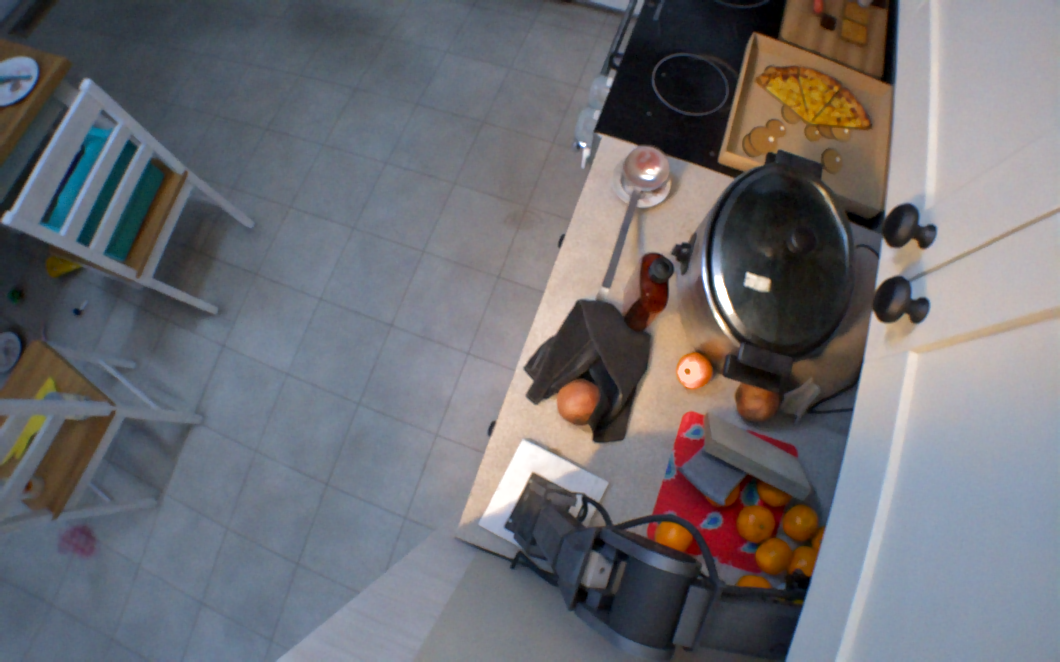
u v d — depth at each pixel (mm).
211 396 1720
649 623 356
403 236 1874
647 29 1015
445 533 816
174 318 1791
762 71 989
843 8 1027
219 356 1757
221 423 1697
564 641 517
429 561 638
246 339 1774
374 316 1798
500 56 2082
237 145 1978
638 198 907
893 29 1016
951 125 332
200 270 1840
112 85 2079
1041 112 243
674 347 848
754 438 788
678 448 806
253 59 2094
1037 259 215
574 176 1938
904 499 272
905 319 322
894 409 303
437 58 2080
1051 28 250
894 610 242
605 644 546
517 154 1961
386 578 520
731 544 768
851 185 925
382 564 1591
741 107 965
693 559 383
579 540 437
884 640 239
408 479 1662
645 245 892
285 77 2064
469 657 406
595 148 1003
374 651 356
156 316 1793
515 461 790
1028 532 182
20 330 1773
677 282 852
